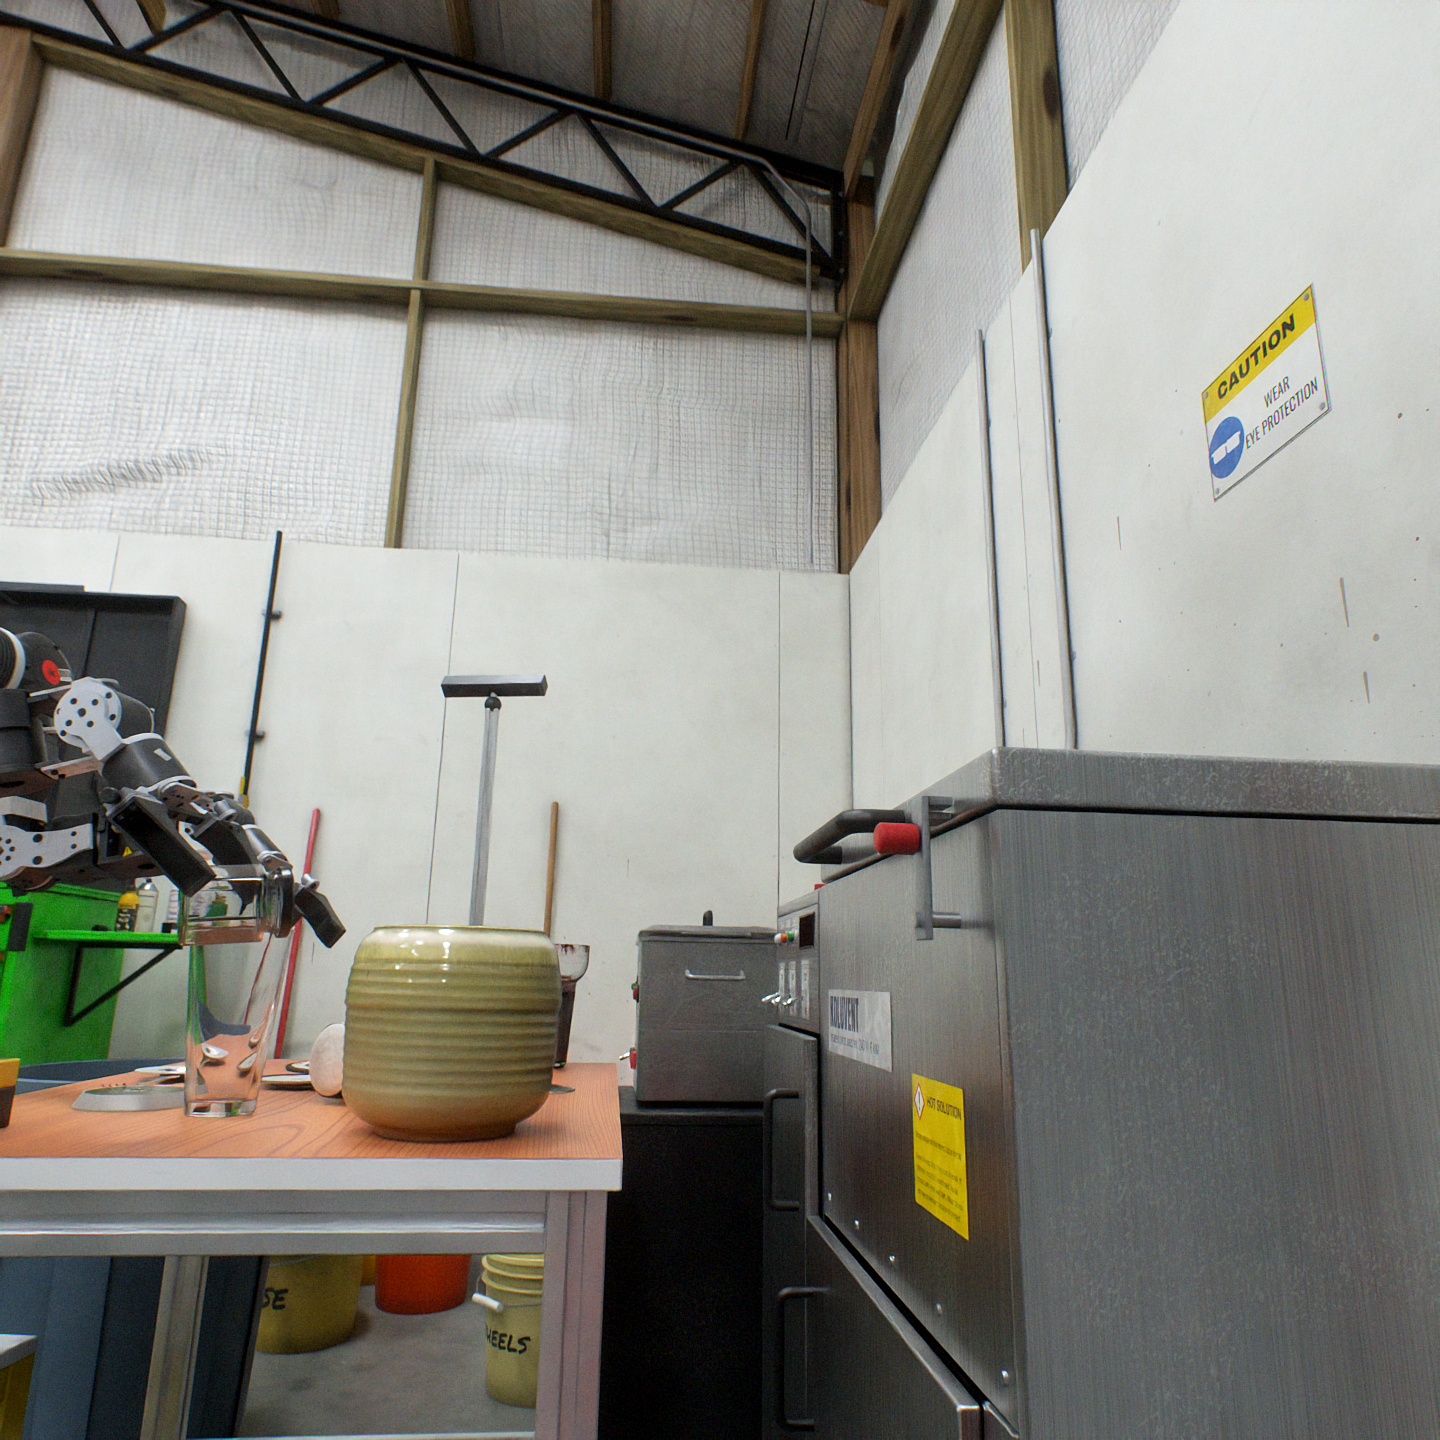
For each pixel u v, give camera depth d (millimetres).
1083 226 1953
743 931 1874
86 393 3955
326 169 4322
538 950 854
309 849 3451
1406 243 1121
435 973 801
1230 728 1410
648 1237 1683
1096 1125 642
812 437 4214
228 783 3520
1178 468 1574
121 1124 858
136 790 830
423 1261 2597
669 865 3594
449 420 4077
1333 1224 641
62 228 4111
